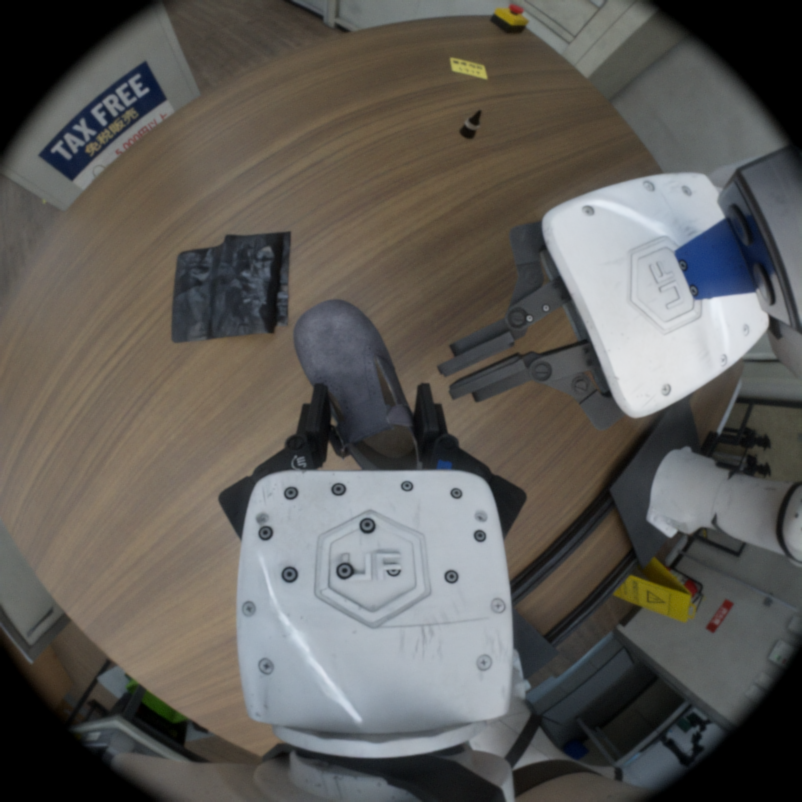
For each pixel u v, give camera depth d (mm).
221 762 1068
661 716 1380
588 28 342
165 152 314
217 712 386
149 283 336
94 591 331
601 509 457
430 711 61
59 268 290
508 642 79
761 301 51
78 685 819
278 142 352
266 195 358
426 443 166
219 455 374
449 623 82
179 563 368
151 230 328
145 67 234
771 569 830
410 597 87
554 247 110
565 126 435
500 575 95
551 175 433
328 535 102
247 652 70
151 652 357
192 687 375
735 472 326
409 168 391
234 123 333
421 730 57
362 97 366
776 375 789
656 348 101
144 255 330
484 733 278
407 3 601
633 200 91
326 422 179
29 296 276
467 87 394
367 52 354
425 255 405
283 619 79
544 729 1118
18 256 696
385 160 384
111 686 747
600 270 104
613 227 97
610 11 242
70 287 301
